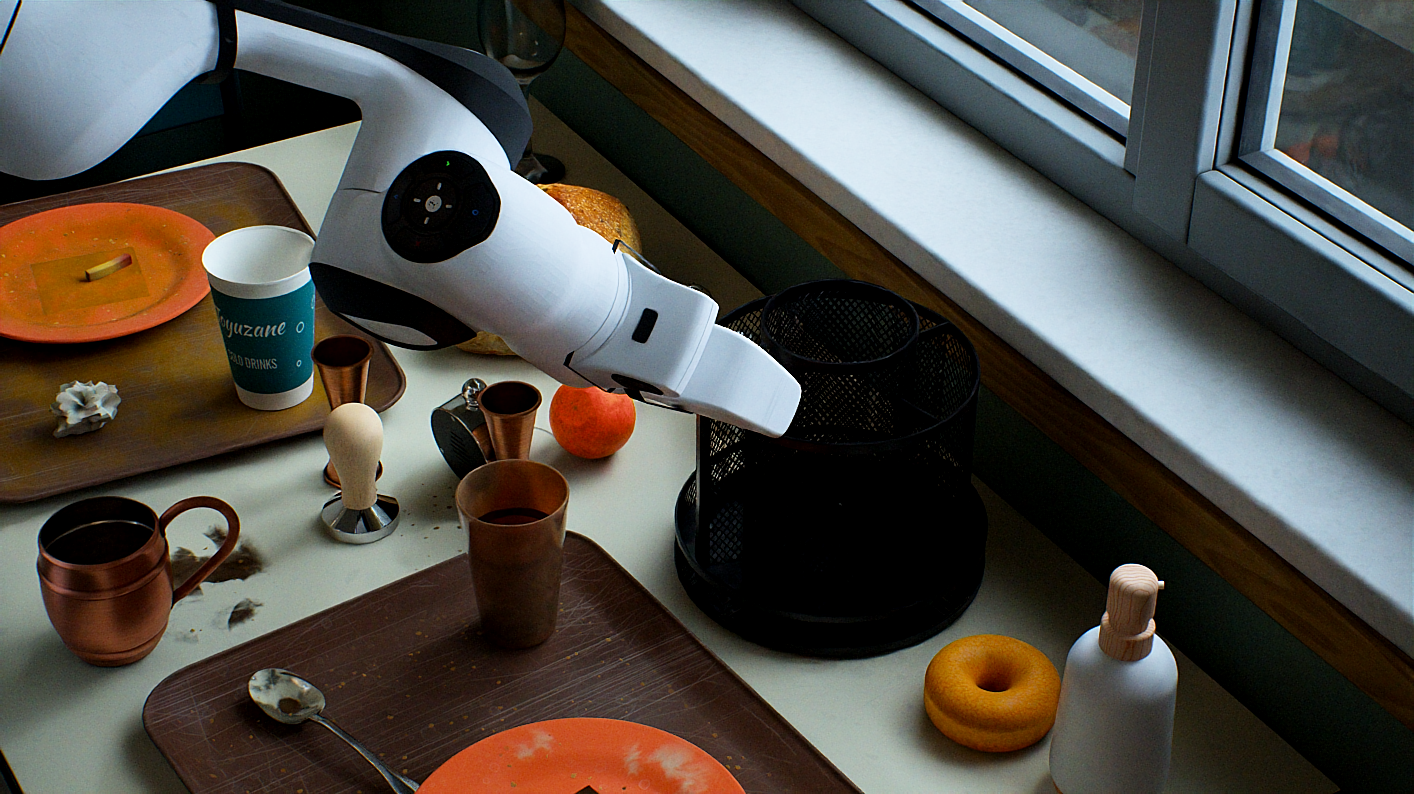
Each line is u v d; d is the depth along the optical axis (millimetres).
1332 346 1614
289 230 1864
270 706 1576
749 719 1572
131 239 2079
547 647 1642
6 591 1684
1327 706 1595
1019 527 1775
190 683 1586
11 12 1275
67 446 1829
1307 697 1611
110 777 1528
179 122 2517
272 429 1854
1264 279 1621
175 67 1331
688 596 1697
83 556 1644
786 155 1897
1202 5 1596
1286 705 1634
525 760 1525
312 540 1742
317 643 1631
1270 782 1549
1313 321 1590
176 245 2063
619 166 2316
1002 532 1769
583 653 1637
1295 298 1599
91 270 2017
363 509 1742
